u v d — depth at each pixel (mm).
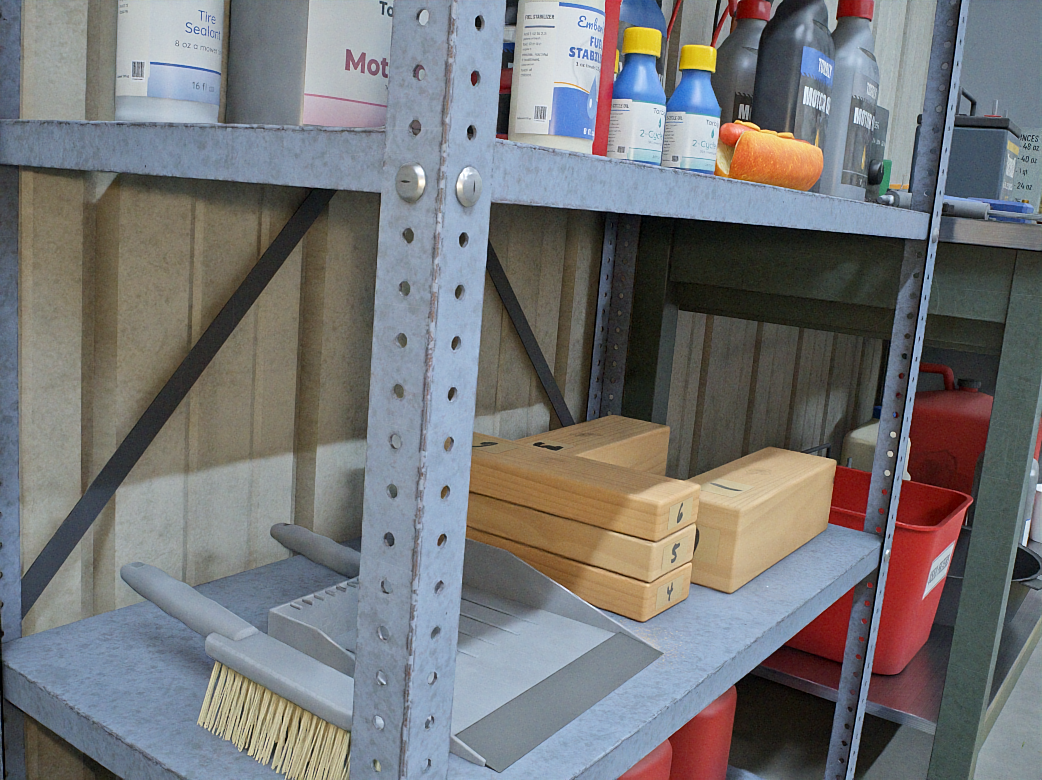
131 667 745
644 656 838
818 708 1781
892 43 2303
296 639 741
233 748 651
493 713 712
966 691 1258
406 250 461
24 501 782
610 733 712
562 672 785
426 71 445
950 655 1266
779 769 1568
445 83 439
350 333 1041
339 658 718
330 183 491
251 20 760
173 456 887
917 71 2498
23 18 717
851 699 1276
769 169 825
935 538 1412
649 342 1475
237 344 925
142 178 816
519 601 926
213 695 716
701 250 1423
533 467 973
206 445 915
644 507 899
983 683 1245
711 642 881
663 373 1492
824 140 1027
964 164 1480
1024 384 1187
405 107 454
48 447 788
